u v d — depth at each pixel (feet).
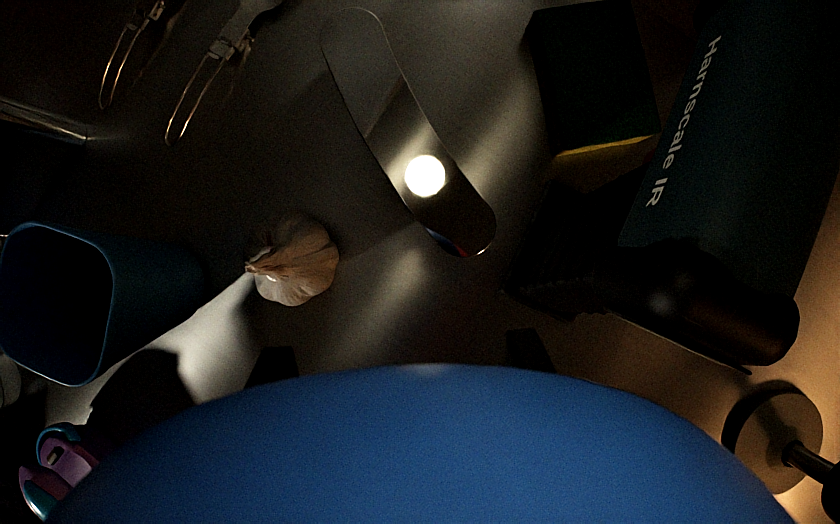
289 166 0.868
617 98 0.778
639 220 0.400
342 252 0.871
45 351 0.602
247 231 0.873
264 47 0.861
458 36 0.856
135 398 0.887
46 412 0.892
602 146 0.833
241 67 0.863
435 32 0.856
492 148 0.861
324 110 0.864
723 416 0.870
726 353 0.333
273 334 0.878
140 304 0.624
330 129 0.865
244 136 0.867
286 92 0.864
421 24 0.856
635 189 0.482
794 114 0.310
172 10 0.861
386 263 0.871
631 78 0.777
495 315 0.871
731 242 0.318
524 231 0.854
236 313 0.878
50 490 0.701
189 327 0.880
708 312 0.314
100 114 0.870
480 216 0.507
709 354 0.343
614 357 0.870
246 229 0.873
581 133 0.781
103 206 0.876
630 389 0.871
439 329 0.873
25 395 0.892
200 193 0.872
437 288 0.871
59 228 0.547
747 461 0.840
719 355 0.344
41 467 0.715
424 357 0.875
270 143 0.867
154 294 0.661
